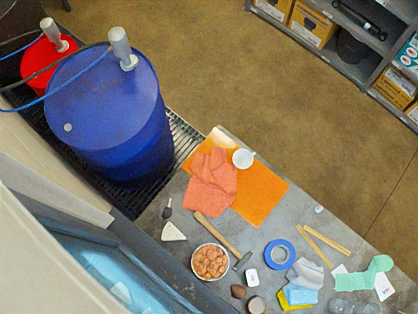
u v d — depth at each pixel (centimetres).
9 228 30.3
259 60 294.4
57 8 309.7
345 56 279.5
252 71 291.5
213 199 171.7
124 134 168.9
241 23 304.4
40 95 216.8
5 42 187.7
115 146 166.0
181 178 175.0
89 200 121.9
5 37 201.5
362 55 265.1
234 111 281.9
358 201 263.8
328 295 160.6
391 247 254.4
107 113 171.7
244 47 297.7
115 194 249.5
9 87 138.5
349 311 158.4
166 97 284.6
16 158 67.8
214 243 167.0
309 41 288.0
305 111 282.7
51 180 84.9
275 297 160.5
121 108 172.4
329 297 160.3
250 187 173.8
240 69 291.9
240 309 159.0
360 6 245.9
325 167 270.6
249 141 275.5
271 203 171.8
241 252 166.0
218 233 166.0
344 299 160.0
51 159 140.2
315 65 294.1
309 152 273.7
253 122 279.6
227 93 286.0
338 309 158.7
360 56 266.6
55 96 174.1
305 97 285.9
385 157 273.3
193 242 167.0
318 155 273.1
